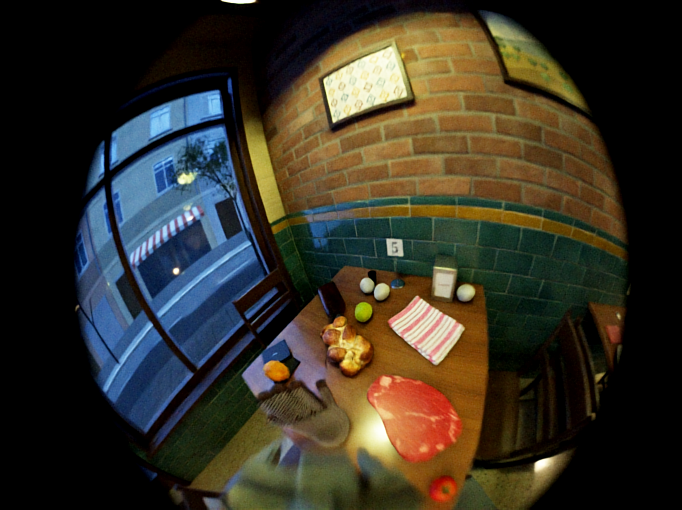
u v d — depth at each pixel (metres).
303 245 1.163
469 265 0.583
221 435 0.587
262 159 0.859
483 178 0.399
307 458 0.053
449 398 0.296
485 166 0.370
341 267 1.049
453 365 0.367
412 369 0.404
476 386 0.287
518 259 0.424
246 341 0.890
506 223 0.410
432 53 0.218
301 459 0.052
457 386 0.313
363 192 0.708
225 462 0.450
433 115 0.382
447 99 0.316
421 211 0.605
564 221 0.208
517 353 0.560
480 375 0.305
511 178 0.324
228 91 0.490
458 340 0.424
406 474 0.176
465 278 0.621
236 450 0.580
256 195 0.885
